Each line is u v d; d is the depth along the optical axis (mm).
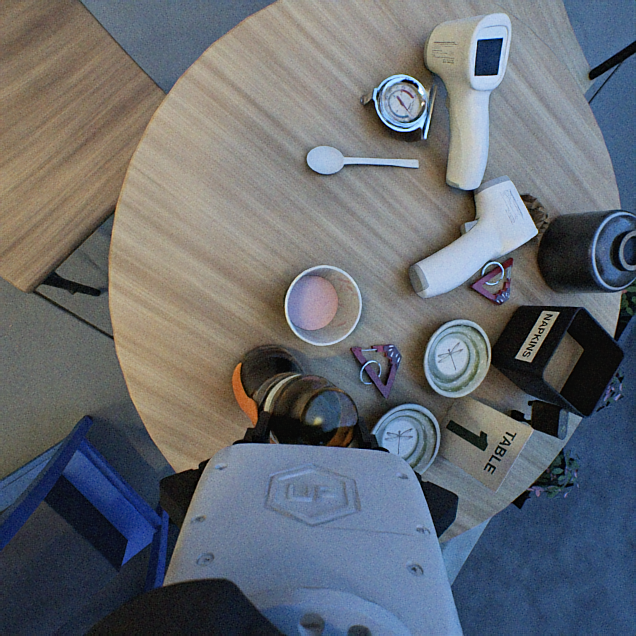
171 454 376
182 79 346
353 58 396
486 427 437
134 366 357
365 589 109
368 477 167
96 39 556
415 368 459
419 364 460
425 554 126
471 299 476
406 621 102
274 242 388
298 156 388
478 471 416
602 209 537
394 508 148
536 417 471
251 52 363
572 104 499
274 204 384
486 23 343
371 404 444
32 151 543
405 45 414
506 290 485
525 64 468
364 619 93
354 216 414
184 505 172
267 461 175
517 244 419
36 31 538
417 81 394
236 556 118
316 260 405
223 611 67
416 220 439
